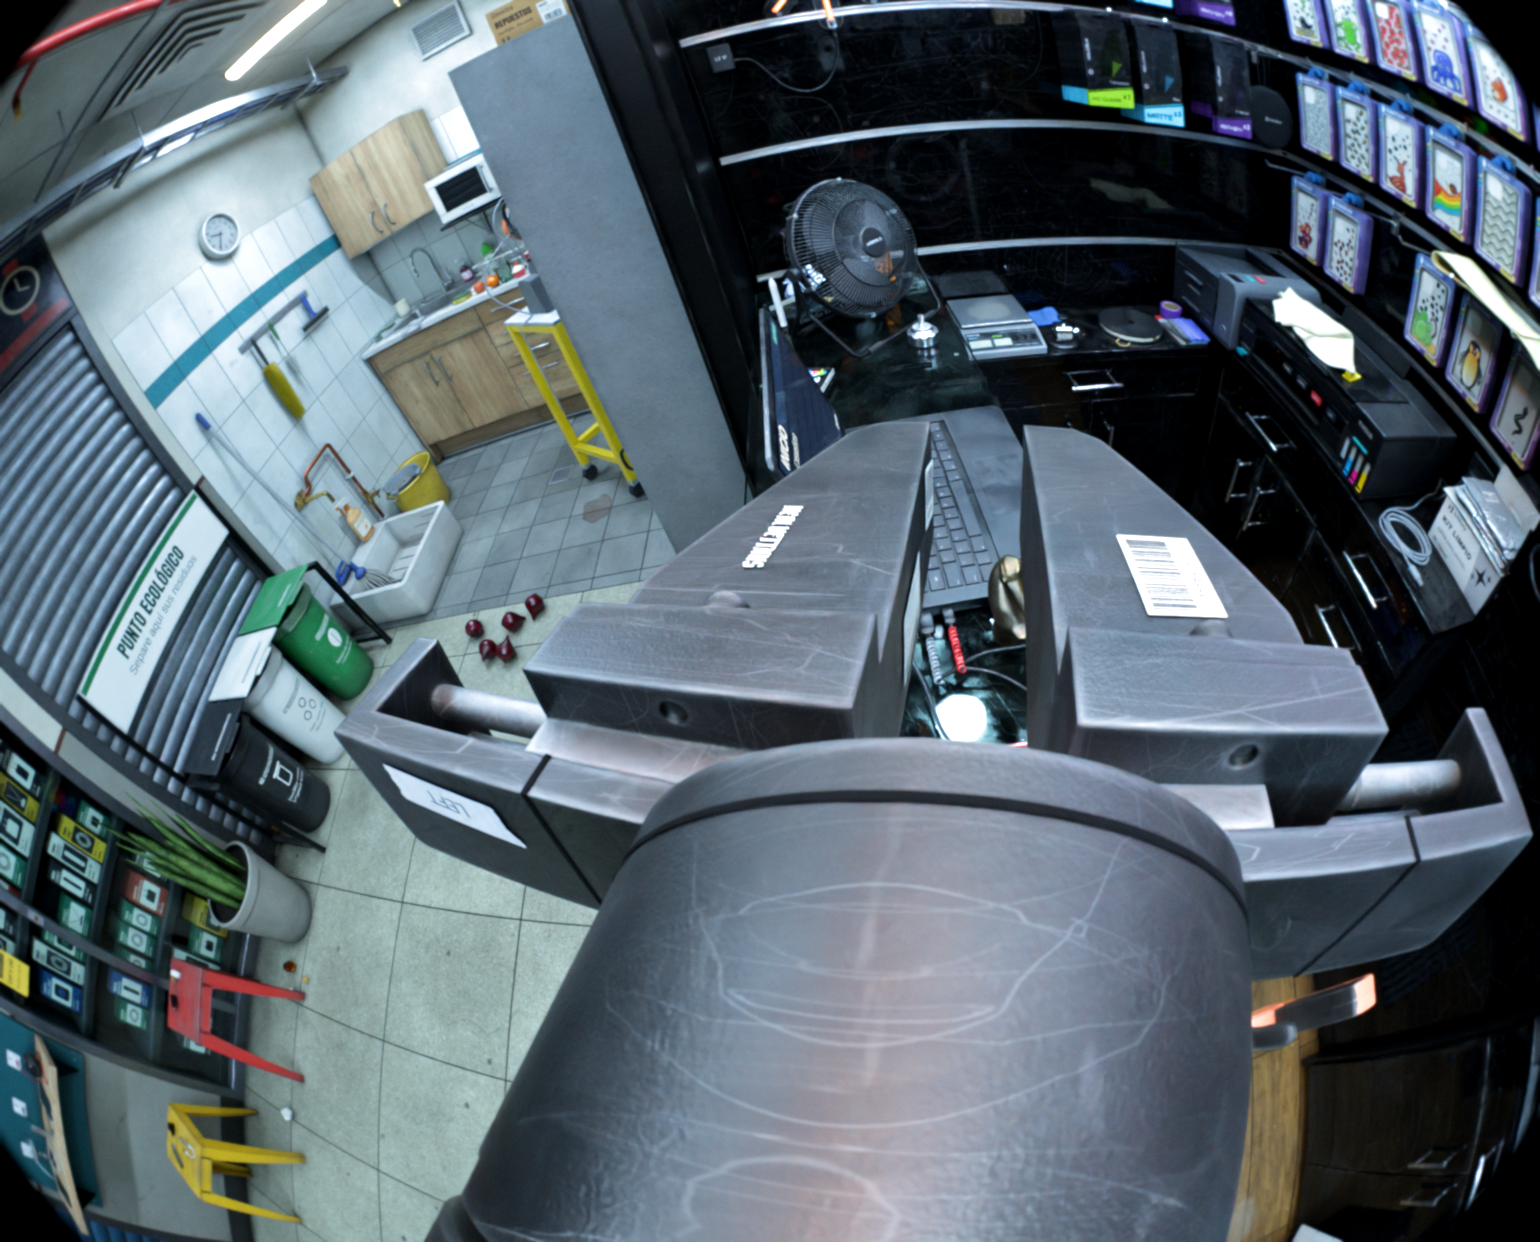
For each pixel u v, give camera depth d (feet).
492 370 9.486
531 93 3.149
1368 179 1.598
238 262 5.718
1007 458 2.356
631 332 4.944
